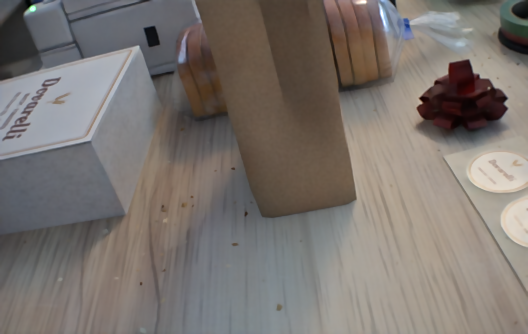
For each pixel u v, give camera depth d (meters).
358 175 0.396
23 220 0.428
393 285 0.310
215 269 0.353
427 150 0.401
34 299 0.367
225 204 0.404
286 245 0.356
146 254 0.379
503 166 0.364
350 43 0.461
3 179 0.404
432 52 0.518
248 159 0.352
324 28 0.302
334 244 0.347
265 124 0.340
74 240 0.410
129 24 0.572
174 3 0.559
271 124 0.341
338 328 0.295
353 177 0.364
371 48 0.468
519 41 0.484
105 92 0.441
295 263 0.342
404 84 0.482
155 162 0.472
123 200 0.420
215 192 0.418
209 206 0.407
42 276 0.385
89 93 0.447
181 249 0.376
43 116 0.434
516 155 0.370
